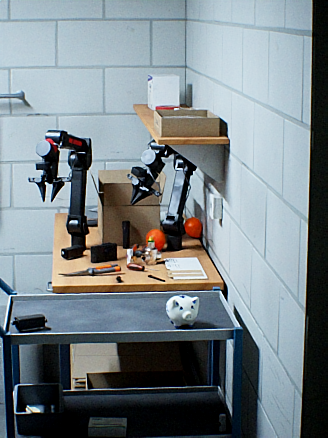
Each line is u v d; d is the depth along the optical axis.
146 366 4.641
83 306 3.575
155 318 3.440
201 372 4.684
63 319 3.425
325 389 2.649
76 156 4.304
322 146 2.527
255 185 3.270
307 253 2.575
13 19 4.961
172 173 5.172
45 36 4.989
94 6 4.983
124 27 5.015
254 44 3.243
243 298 3.531
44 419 3.362
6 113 5.042
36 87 5.032
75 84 5.046
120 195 4.384
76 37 5.003
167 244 4.370
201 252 4.321
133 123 5.106
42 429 3.370
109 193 4.375
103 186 4.709
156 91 4.759
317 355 2.629
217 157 3.887
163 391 3.748
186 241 4.521
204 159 3.884
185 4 5.020
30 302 3.619
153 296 3.677
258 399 3.278
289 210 2.783
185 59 5.072
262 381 3.196
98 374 4.323
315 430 2.668
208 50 4.276
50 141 4.027
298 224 2.677
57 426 3.373
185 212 5.227
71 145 4.179
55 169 4.050
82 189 4.307
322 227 2.566
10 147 5.075
